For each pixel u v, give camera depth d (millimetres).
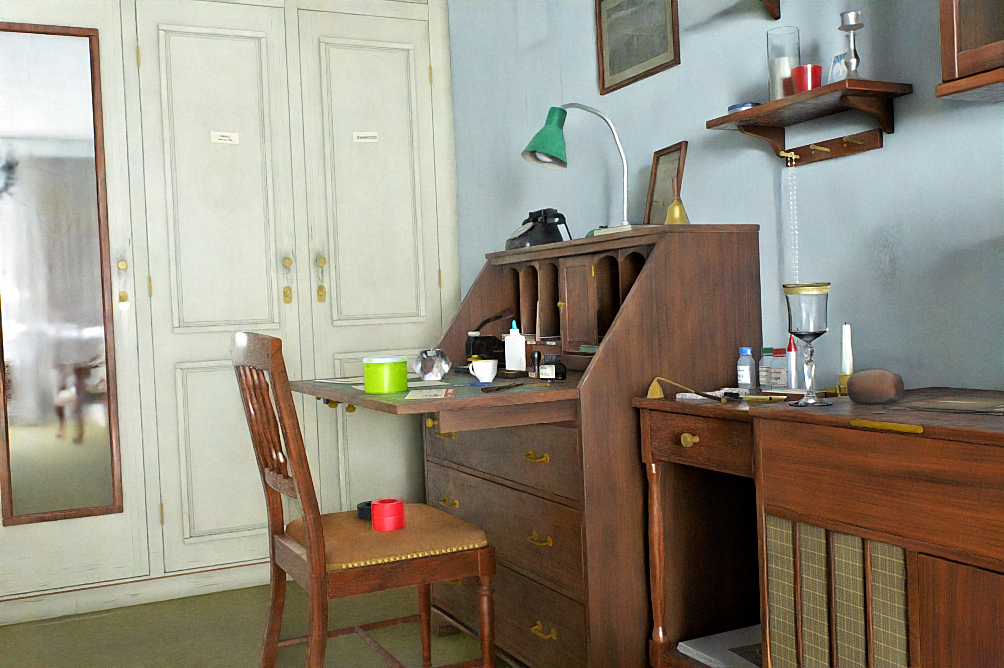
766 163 2224
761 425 1615
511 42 3320
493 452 2454
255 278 3462
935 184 1818
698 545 2183
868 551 1422
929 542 1323
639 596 2117
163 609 3264
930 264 1837
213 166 3399
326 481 3576
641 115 2656
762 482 1621
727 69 2329
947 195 1795
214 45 3398
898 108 1885
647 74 2593
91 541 3239
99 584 3250
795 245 2154
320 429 3566
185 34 3360
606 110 2811
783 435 1569
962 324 1780
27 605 3190
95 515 3235
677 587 2159
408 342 3709
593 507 2067
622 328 2096
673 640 2155
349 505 3614
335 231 3587
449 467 2727
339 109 3589
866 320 1983
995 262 1714
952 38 1597
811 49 2082
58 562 3197
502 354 2883
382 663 2674
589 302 2521
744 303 2234
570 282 2609
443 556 2134
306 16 3538
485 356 2867
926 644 1334
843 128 2013
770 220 2222
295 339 3526
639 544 2116
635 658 2113
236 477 3436
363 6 3629
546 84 3118
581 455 2063
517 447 2331
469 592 2634
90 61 3227
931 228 1831
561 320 2658
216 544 3411
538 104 3172
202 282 3385
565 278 2629
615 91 2765
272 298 3484
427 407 1907
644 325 2120
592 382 2065
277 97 3495
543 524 2232
